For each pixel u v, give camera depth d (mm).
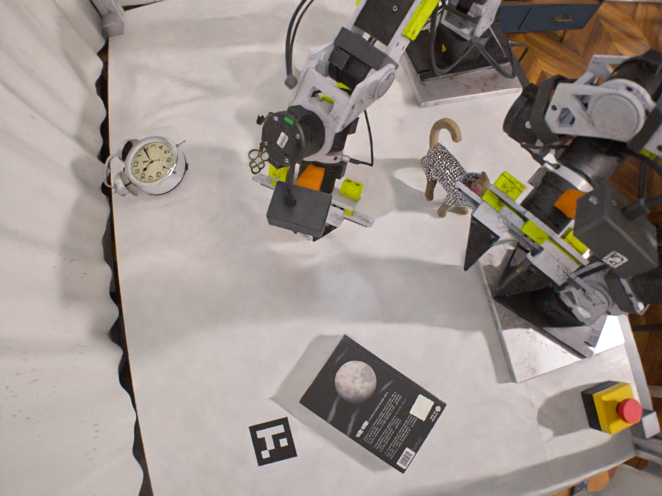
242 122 668
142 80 693
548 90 333
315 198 390
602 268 384
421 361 568
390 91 687
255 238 614
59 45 564
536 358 551
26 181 425
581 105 289
